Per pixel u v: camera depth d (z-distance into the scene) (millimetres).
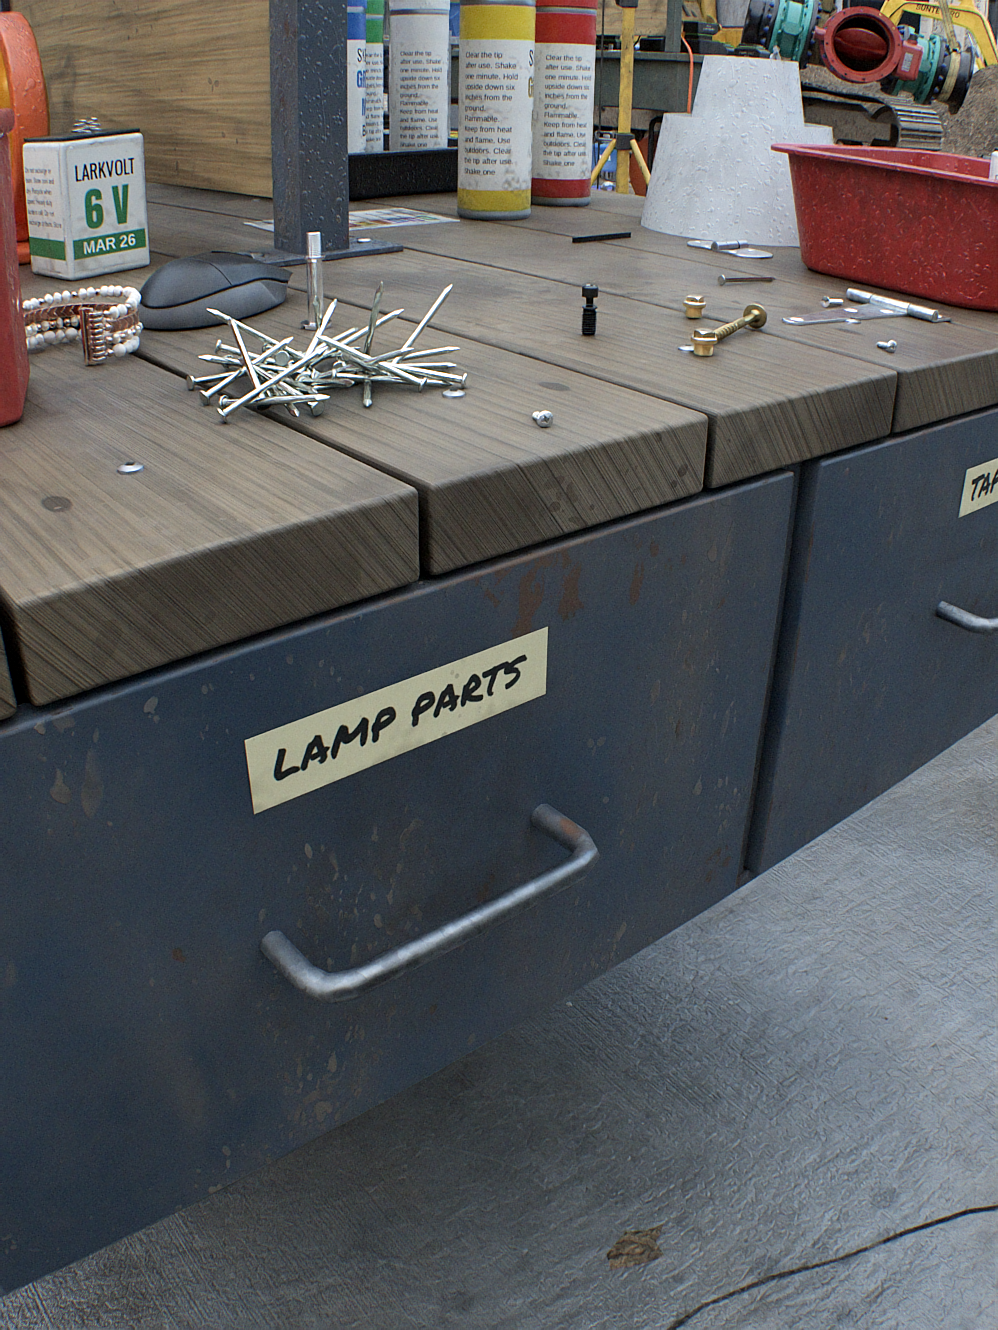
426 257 785
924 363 560
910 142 10202
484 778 454
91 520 350
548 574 433
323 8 697
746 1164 880
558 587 439
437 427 434
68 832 336
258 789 380
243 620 351
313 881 413
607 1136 909
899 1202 838
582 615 455
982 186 647
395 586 387
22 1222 378
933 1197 840
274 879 400
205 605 340
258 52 757
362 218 965
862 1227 819
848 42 7569
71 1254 401
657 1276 785
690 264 788
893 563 608
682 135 896
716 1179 867
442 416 447
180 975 387
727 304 664
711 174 886
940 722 735
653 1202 848
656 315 626
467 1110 931
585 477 426
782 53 8064
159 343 559
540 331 582
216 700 355
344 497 368
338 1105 474
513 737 456
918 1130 905
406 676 405
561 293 674
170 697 344
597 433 432
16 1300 725
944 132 12240
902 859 1241
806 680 592
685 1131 913
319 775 395
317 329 494
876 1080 958
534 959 526
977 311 701
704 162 887
